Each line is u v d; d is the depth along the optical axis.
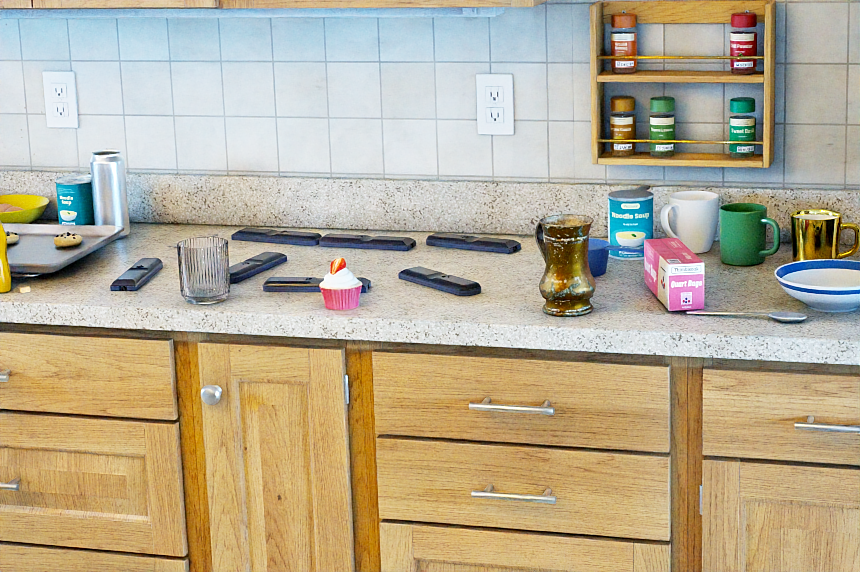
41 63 3.652
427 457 2.956
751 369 2.775
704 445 2.815
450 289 3.026
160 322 3.004
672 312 2.865
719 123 3.288
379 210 3.505
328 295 2.946
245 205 3.584
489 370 2.888
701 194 3.279
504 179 3.431
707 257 3.211
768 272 3.092
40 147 3.699
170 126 3.604
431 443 2.948
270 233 3.454
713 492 2.830
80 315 3.044
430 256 3.292
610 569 2.912
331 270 2.952
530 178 3.416
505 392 2.889
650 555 2.886
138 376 3.075
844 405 2.736
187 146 3.604
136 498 3.140
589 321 2.831
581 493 2.894
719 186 3.314
